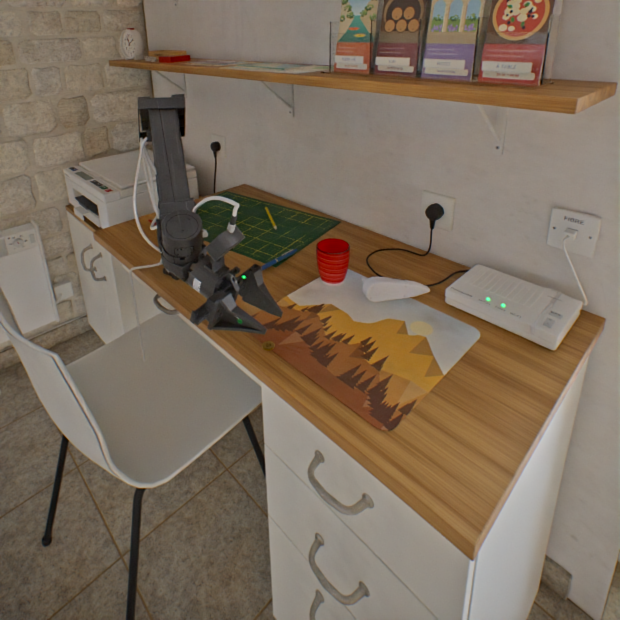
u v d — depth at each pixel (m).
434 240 1.076
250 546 1.148
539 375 0.693
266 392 0.786
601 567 0.961
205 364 1.151
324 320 0.836
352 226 1.229
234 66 1.230
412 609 0.623
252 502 1.254
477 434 0.597
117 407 1.032
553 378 0.686
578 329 0.793
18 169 1.676
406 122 1.057
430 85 0.755
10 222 1.696
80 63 1.757
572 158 0.813
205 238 1.177
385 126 1.105
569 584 1.016
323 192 1.325
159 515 1.228
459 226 1.017
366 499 0.634
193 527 1.196
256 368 0.731
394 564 0.629
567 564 1.018
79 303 1.961
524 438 0.589
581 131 0.792
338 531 0.718
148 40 1.904
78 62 1.751
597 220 0.792
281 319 0.843
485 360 0.727
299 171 1.382
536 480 0.722
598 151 0.780
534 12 0.706
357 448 0.583
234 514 1.224
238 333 0.811
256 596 1.050
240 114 1.539
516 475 0.546
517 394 0.659
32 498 1.286
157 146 0.791
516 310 0.792
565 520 0.995
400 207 1.129
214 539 1.167
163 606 1.039
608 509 0.919
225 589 1.065
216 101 1.629
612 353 0.841
